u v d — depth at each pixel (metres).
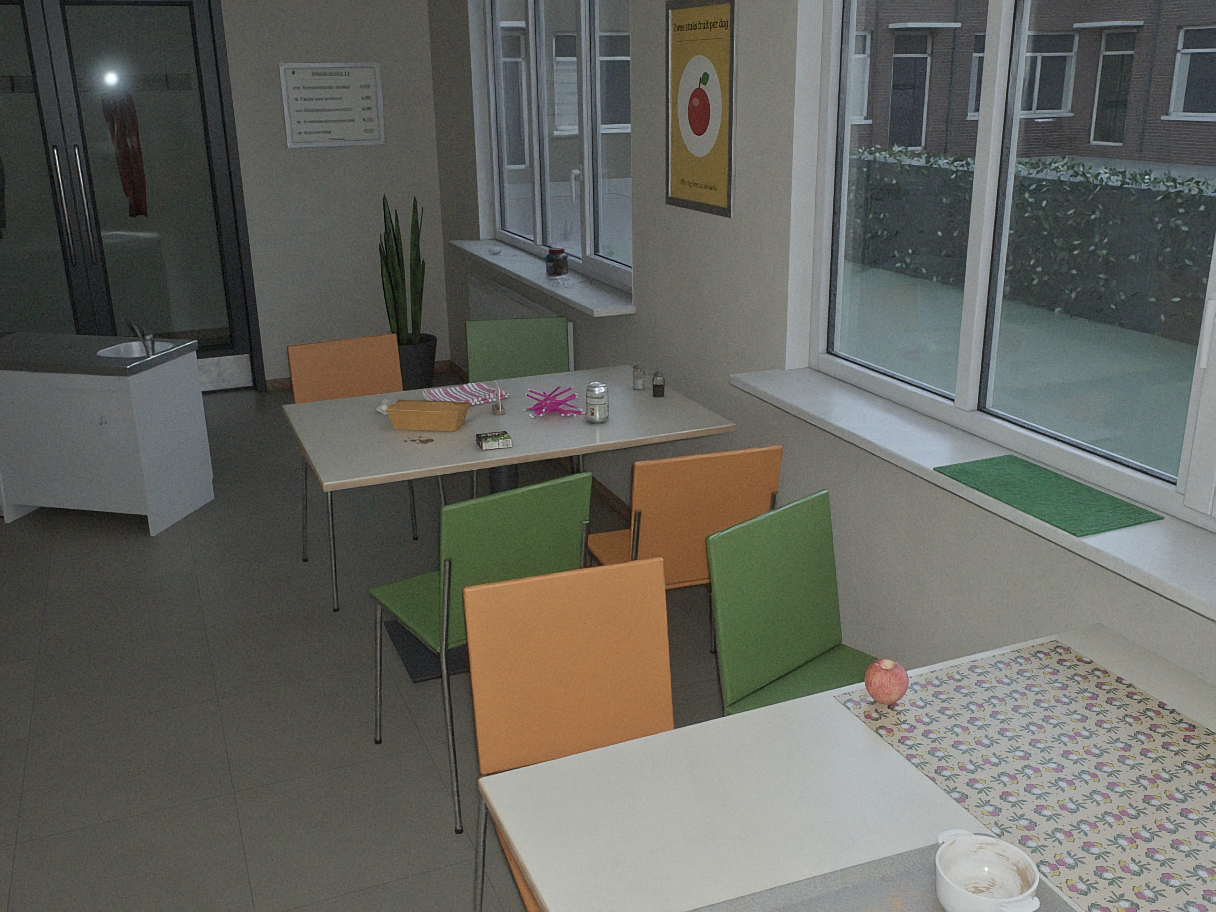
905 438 2.658
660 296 4.008
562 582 2.138
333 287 6.554
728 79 3.337
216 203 6.268
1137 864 1.467
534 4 5.052
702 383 3.797
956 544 2.673
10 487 4.621
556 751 2.183
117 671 3.484
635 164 4.048
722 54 3.349
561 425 3.341
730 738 1.760
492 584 2.097
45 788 2.913
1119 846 1.501
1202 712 1.811
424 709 3.250
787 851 1.503
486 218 5.970
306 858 2.637
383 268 6.240
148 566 4.234
